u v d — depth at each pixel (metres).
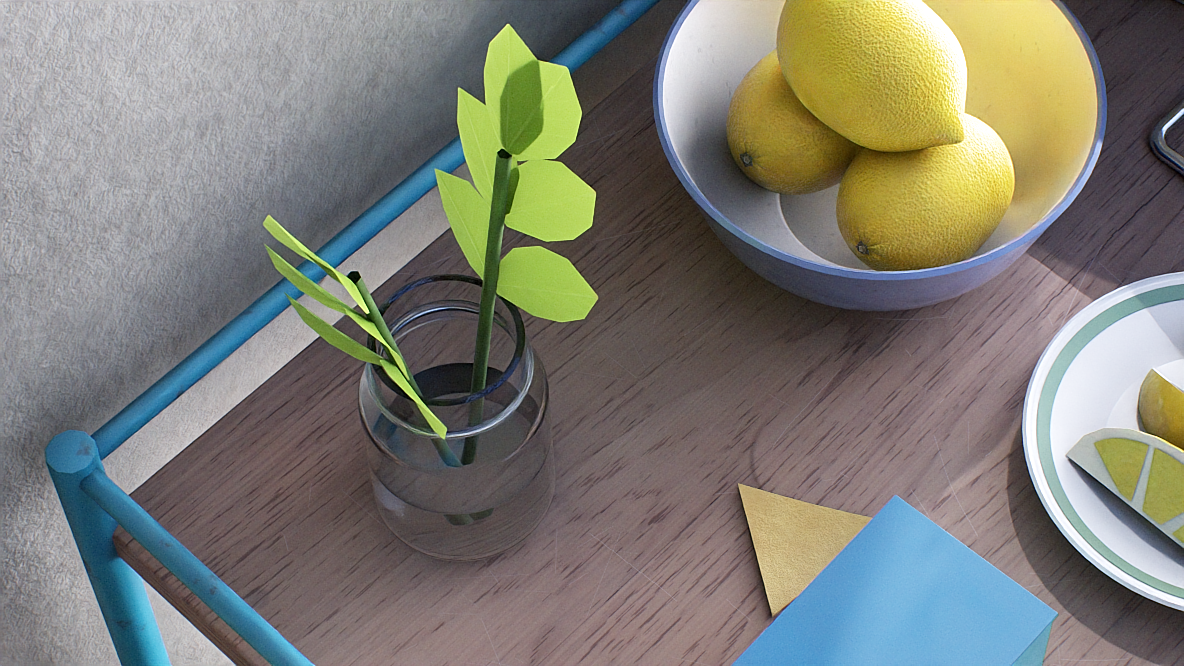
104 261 0.990
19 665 1.116
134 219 0.989
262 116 1.011
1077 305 1.081
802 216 1.101
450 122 1.115
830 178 1.071
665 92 1.056
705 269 1.095
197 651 1.225
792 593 1.013
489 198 0.940
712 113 1.099
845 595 0.931
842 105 1.018
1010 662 0.915
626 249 1.102
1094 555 1.001
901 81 1.010
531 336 1.080
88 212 0.965
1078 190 1.022
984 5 1.097
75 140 0.935
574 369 1.071
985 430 1.051
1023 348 1.071
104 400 1.045
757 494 1.036
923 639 0.921
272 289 1.043
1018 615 0.925
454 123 1.118
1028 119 1.095
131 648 1.109
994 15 1.096
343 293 1.133
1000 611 0.926
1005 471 1.041
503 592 1.019
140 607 1.089
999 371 1.065
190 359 1.026
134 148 0.963
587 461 1.049
